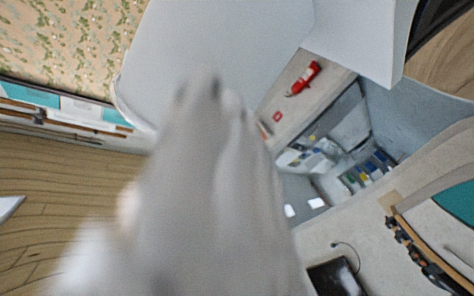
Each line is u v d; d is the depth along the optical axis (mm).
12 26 418
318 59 1647
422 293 661
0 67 471
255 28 152
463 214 445
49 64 529
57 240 883
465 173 530
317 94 1585
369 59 173
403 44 123
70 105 833
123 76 204
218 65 169
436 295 633
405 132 1751
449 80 661
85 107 889
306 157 3614
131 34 616
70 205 1110
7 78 482
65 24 465
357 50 178
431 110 962
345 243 1051
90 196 1285
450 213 473
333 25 170
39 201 953
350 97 1770
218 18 141
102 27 540
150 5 157
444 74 657
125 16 551
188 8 137
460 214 449
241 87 200
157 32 155
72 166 1342
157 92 183
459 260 422
